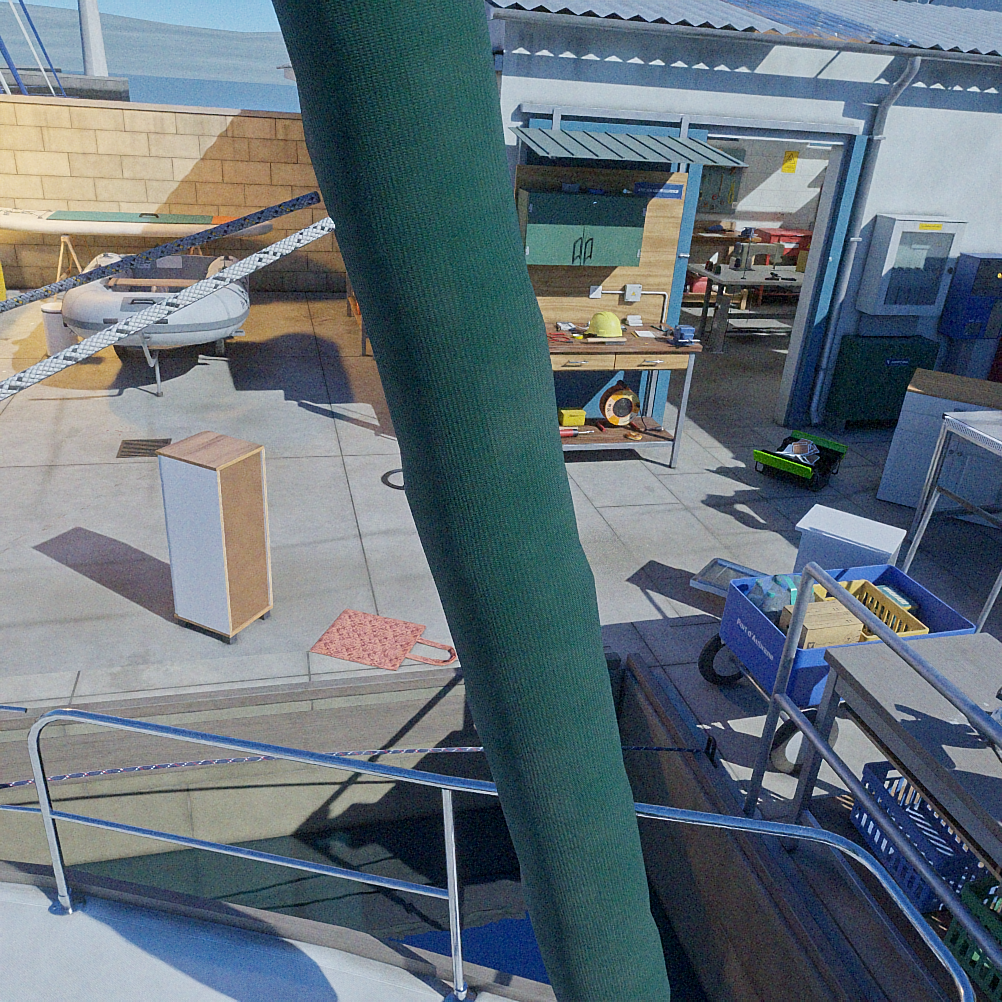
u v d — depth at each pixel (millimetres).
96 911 2142
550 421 851
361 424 6563
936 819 2935
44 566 4443
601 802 1058
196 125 9398
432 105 675
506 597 889
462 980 1956
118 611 4123
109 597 4225
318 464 5836
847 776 2601
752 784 3127
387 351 790
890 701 2528
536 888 1156
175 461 3642
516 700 962
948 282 6667
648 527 5304
